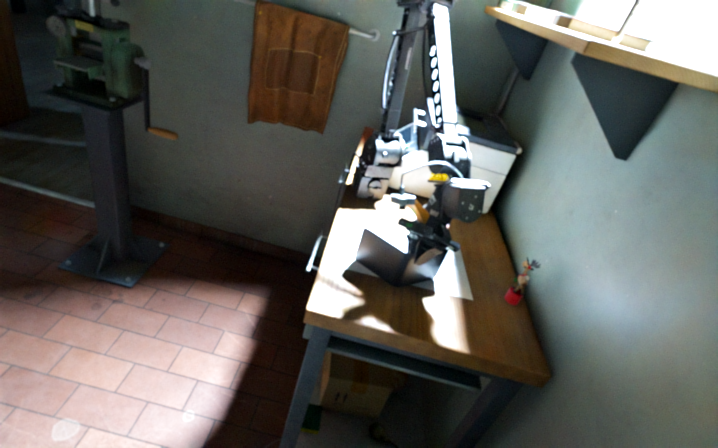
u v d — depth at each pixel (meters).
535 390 0.809
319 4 1.509
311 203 1.978
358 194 1.127
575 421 0.672
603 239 0.730
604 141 0.811
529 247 1.002
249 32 1.595
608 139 0.711
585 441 0.637
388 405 1.323
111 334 1.555
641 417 0.548
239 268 2.033
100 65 1.345
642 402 0.553
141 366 1.477
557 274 0.846
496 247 1.087
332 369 1.187
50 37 4.257
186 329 1.657
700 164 0.567
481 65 1.546
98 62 1.377
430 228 0.753
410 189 1.204
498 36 1.486
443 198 0.767
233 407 1.433
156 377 1.456
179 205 2.092
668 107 0.660
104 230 1.761
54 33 1.310
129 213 1.803
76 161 2.469
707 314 0.496
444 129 0.795
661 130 0.661
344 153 1.815
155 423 1.326
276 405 1.478
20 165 2.300
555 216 0.919
